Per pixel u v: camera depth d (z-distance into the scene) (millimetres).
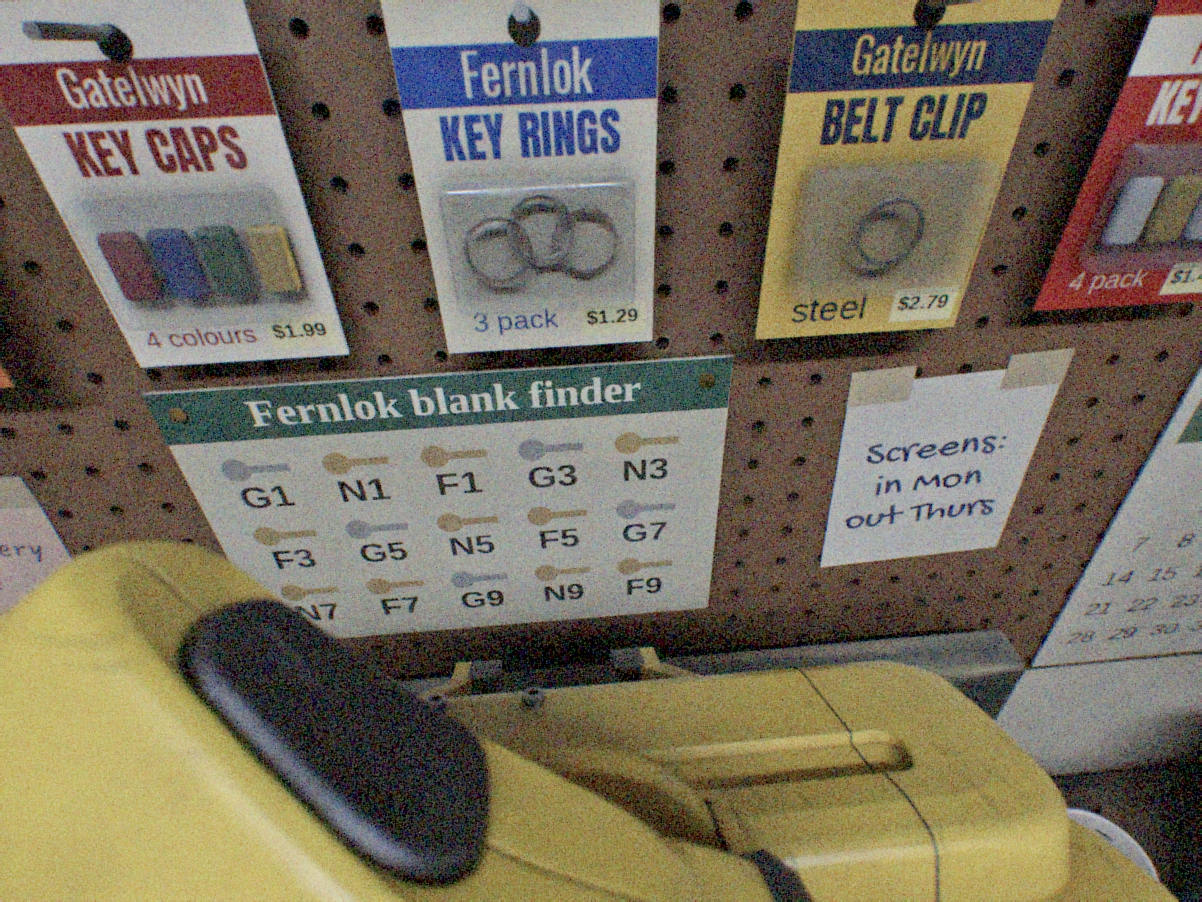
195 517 348
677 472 352
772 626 443
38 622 51
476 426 324
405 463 334
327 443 323
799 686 168
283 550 363
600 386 316
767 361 319
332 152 249
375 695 67
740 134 257
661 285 296
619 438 336
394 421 319
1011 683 407
